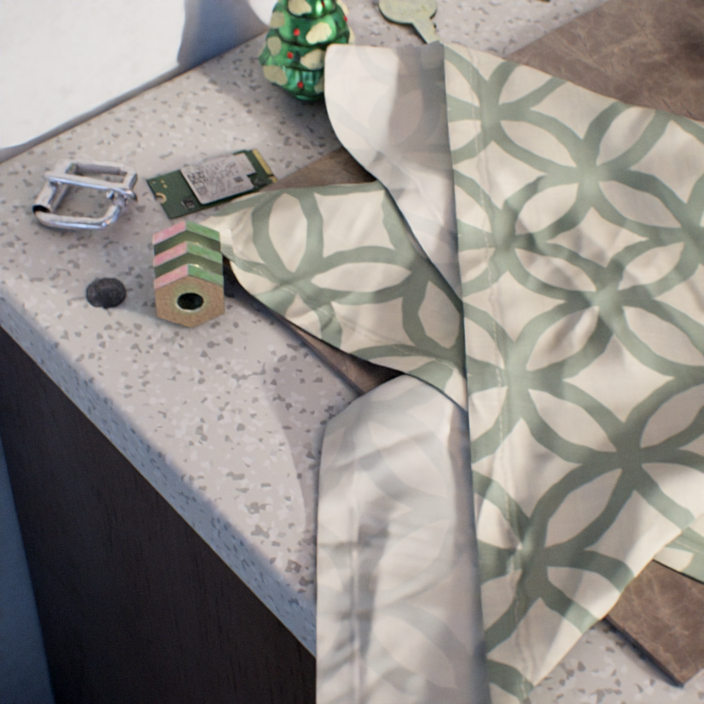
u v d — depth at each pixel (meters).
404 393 0.525
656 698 0.469
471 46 0.659
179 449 0.524
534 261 0.570
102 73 0.625
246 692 0.610
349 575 0.492
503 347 0.538
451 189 0.589
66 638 0.782
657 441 0.513
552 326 0.544
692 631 0.480
